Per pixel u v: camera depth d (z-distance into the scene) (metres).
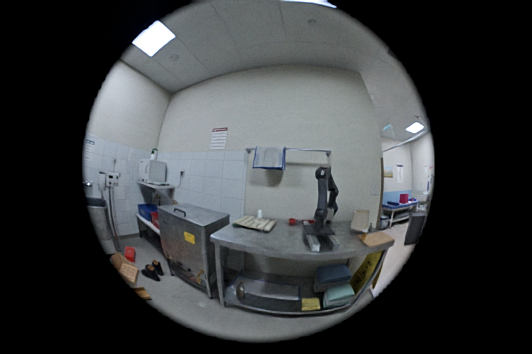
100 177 0.602
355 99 1.084
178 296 0.561
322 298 0.561
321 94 1.203
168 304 0.378
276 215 1.180
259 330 0.342
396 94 1.006
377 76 0.950
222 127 1.464
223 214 1.114
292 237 0.729
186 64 1.278
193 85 1.780
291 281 0.891
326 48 0.922
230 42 1.015
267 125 1.319
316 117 1.193
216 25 0.721
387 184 2.542
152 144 1.716
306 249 0.559
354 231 0.697
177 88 1.812
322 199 0.752
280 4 0.435
